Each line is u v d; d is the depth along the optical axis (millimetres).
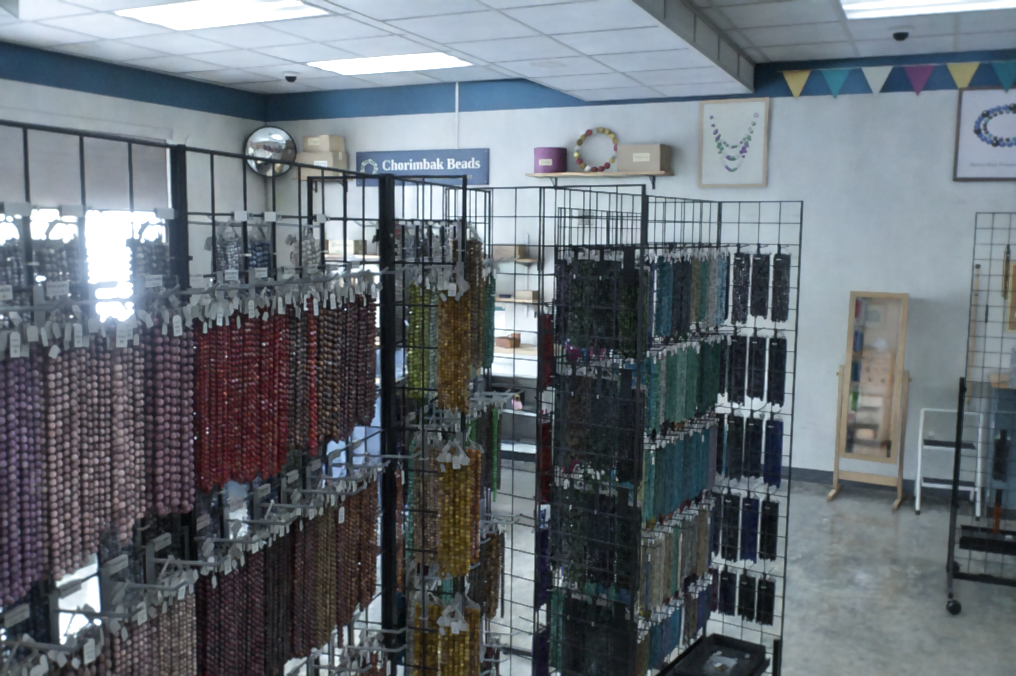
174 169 1093
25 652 925
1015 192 6211
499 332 7904
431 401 1970
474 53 5441
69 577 4910
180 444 1057
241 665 1215
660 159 6927
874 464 6760
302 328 1336
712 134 6987
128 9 5290
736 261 3453
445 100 7895
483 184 7813
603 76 6198
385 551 1757
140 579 1096
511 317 7844
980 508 6321
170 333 1021
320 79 7760
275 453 1270
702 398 3368
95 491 931
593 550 2481
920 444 6258
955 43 5986
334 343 1419
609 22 4591
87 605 929
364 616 4466
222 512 1222
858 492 6695
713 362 3422
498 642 2348
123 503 882
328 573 1439
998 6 5035
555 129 7515
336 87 8194
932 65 6314
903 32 5536
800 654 4102
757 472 3499
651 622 3138
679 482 3249
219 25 5733
